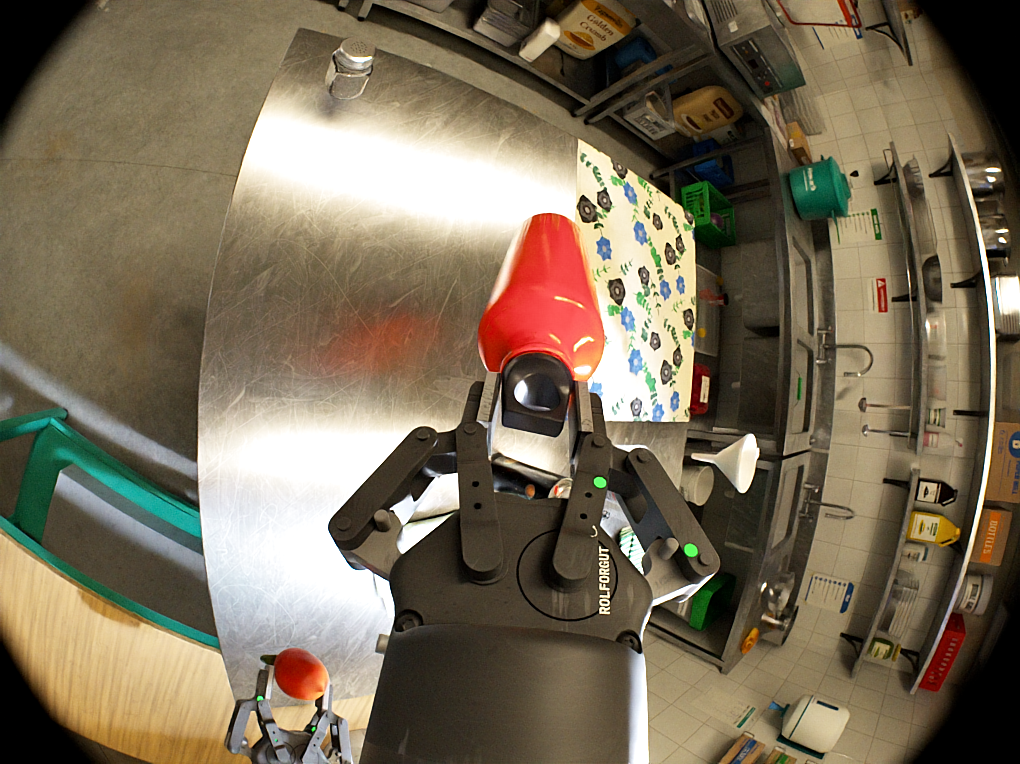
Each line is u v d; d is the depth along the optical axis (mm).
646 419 822
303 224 434
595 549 106
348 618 477
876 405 1388
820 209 1504
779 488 1485
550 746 53
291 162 415
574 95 1691
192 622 799
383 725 62
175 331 981
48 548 547
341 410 475
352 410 483
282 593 427
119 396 873
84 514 637
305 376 448
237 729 215
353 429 485
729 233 2414
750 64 1204
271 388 425
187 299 997
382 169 485
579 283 215
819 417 1823
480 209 575
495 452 608
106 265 817
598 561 112
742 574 2105
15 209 549
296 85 401
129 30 648
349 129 452
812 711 875
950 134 838
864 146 1480
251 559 407
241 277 397
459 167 551
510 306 199
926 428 1262
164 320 957
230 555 391
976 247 886
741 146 1688
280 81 387
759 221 2205
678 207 889
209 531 378
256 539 412
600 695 63
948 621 828
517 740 53
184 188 945
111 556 675
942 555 1045
